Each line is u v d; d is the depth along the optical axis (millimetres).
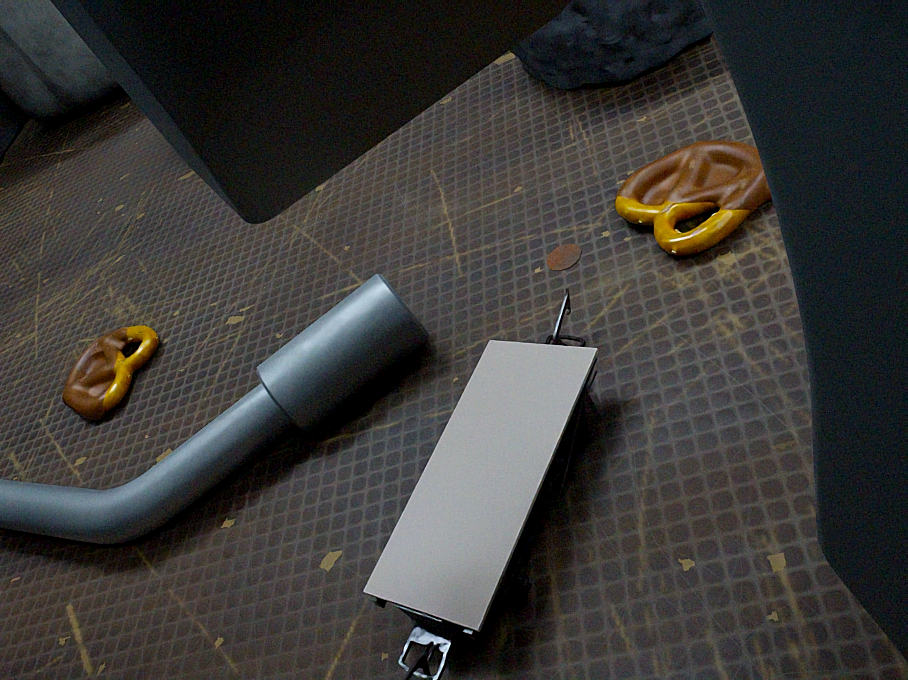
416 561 180
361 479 224
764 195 217
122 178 449
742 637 154
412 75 104
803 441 173
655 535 175
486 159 297
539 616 175
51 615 247
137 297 352
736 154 228
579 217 253
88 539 242
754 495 171
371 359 233
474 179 292
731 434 182
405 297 267
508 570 186
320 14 83
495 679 171
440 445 198
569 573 179
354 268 291
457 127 321
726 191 221
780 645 150
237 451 235
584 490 190
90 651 230
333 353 230
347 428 240
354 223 310
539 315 233
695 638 158
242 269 327
